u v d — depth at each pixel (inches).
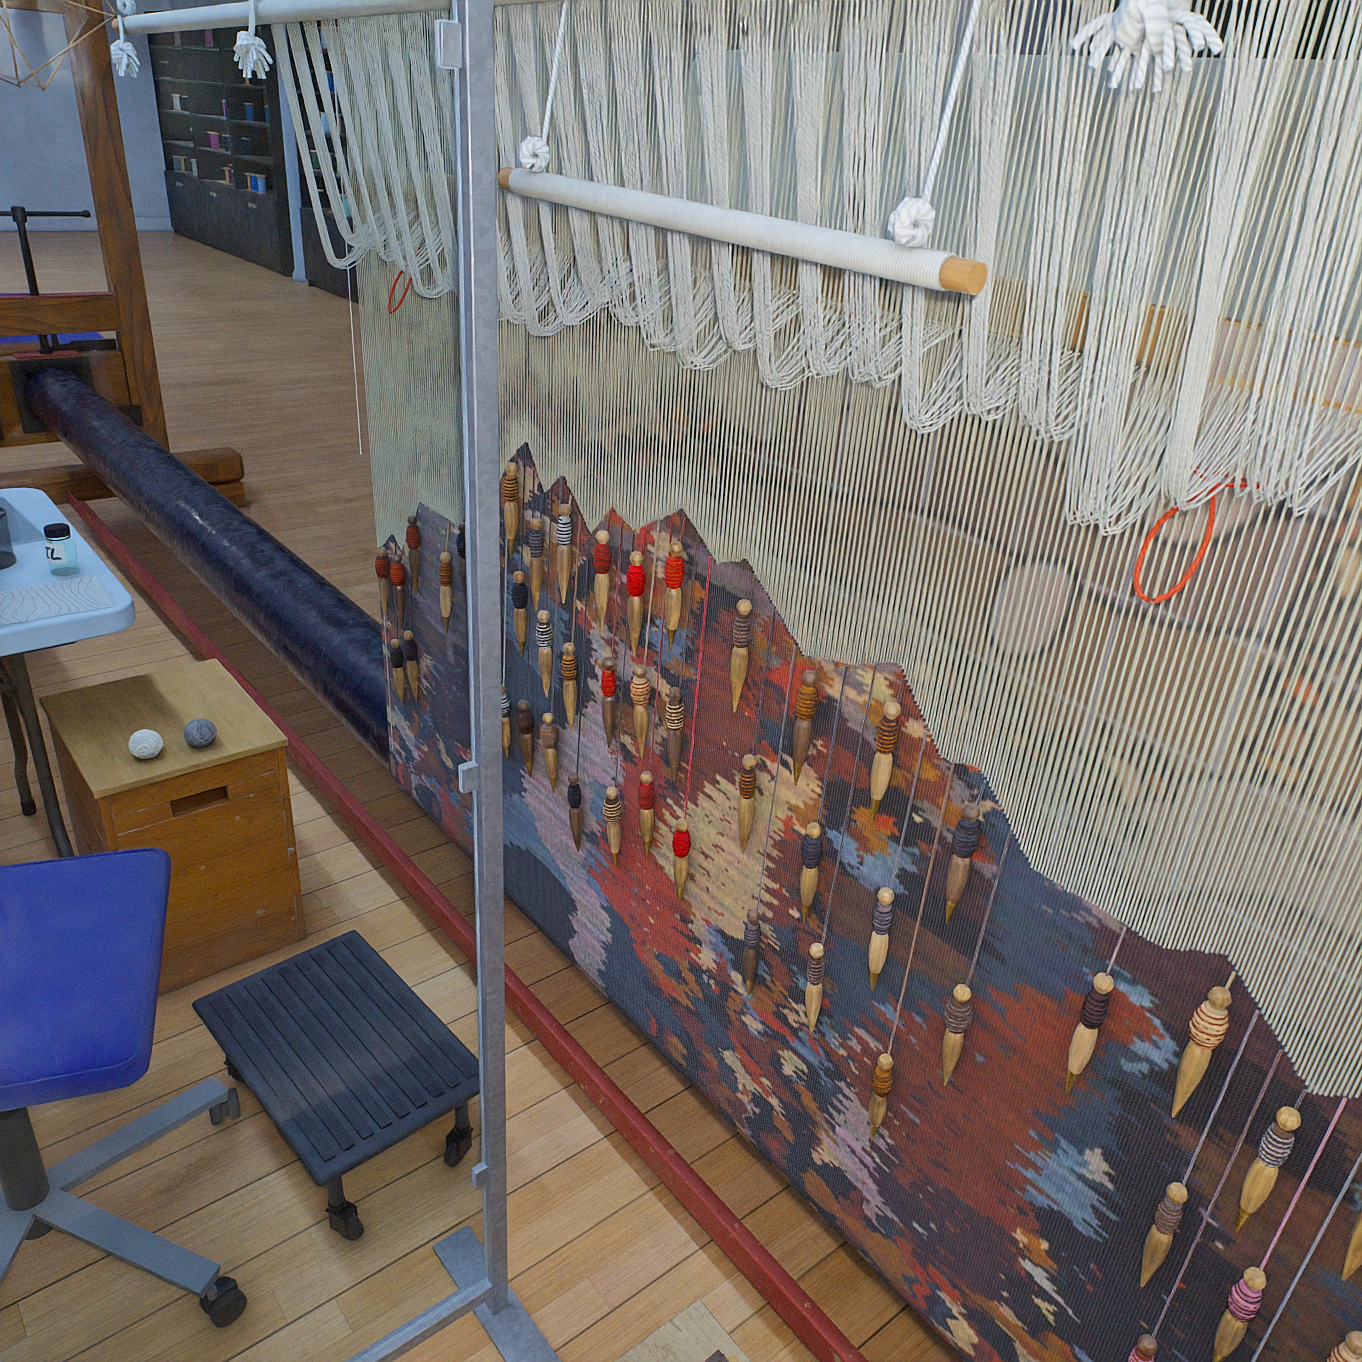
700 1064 53.48
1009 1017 36.86
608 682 50.26
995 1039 37.61
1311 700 26.56
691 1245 67.05
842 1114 45.48
